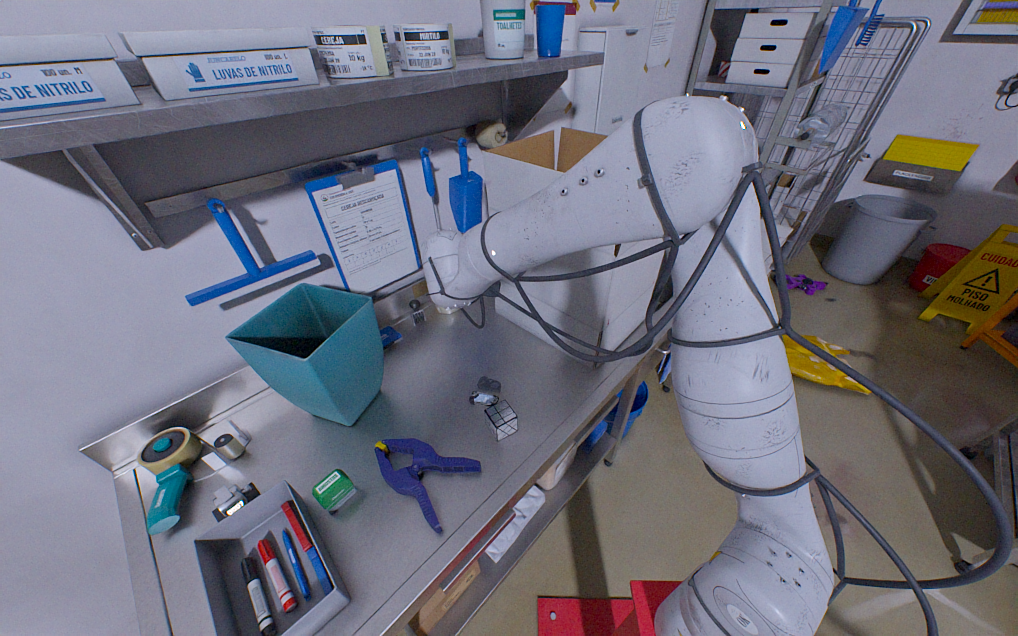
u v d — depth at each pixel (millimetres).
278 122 741
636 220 252
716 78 1954
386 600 598
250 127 712
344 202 852
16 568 754
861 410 1799
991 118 2165
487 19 802
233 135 699
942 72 2208
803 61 1572
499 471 765
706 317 296
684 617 454
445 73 675
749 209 275
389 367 997
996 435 1480
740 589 338
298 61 540
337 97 566
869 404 1825
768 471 293
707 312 296
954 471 1556
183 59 462
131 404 772
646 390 1595
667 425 1749
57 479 738
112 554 879
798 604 322
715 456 306
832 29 1393
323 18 719
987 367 2001
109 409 749
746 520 394
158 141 631
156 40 437
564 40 1190
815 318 2339
